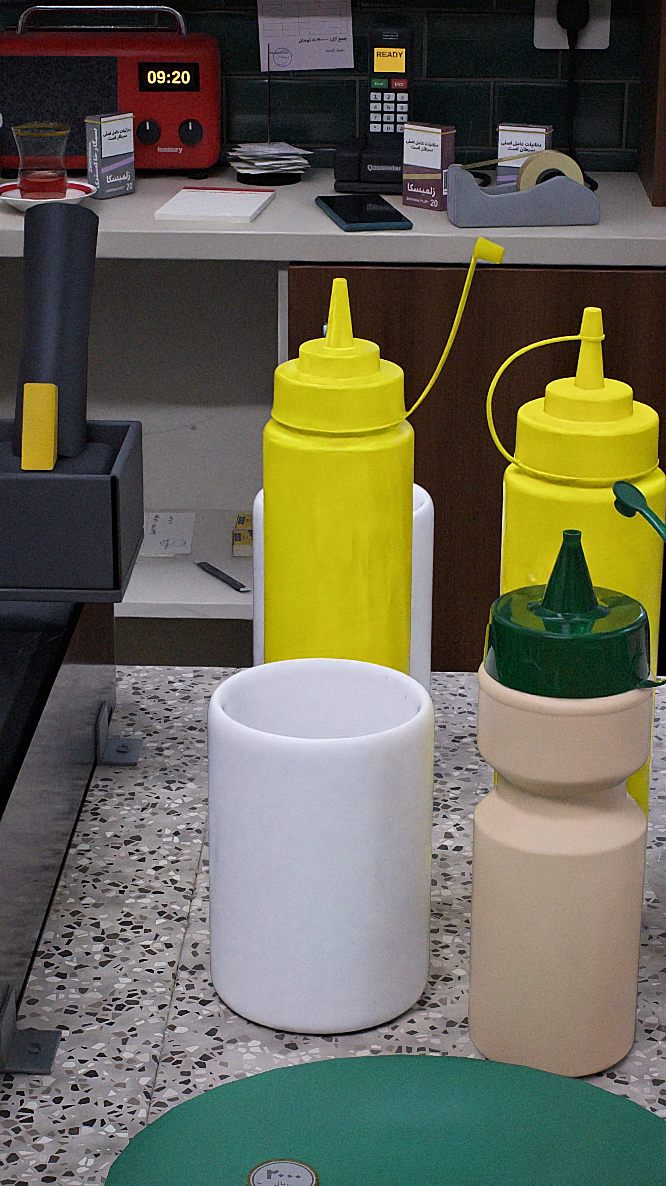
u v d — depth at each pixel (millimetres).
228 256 2451
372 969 952
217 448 2892
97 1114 907
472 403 2494
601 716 878
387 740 923
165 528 2841
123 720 1260
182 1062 942
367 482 1020
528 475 972
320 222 2488
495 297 2455
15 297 2839
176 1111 884
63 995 991
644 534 966
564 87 2747
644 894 1079
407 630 1063
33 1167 874
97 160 2578
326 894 936
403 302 2460
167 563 2732
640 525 963
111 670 1257
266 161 2678
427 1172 867
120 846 1121
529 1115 897
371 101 2630
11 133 2675
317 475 1017
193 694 1294
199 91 2664
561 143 2769
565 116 2758
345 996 952
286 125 2774
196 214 2488
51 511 1050
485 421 2499
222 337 2846
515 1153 879
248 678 981
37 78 2655
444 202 2544
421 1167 870
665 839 1131
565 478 955
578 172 2479
